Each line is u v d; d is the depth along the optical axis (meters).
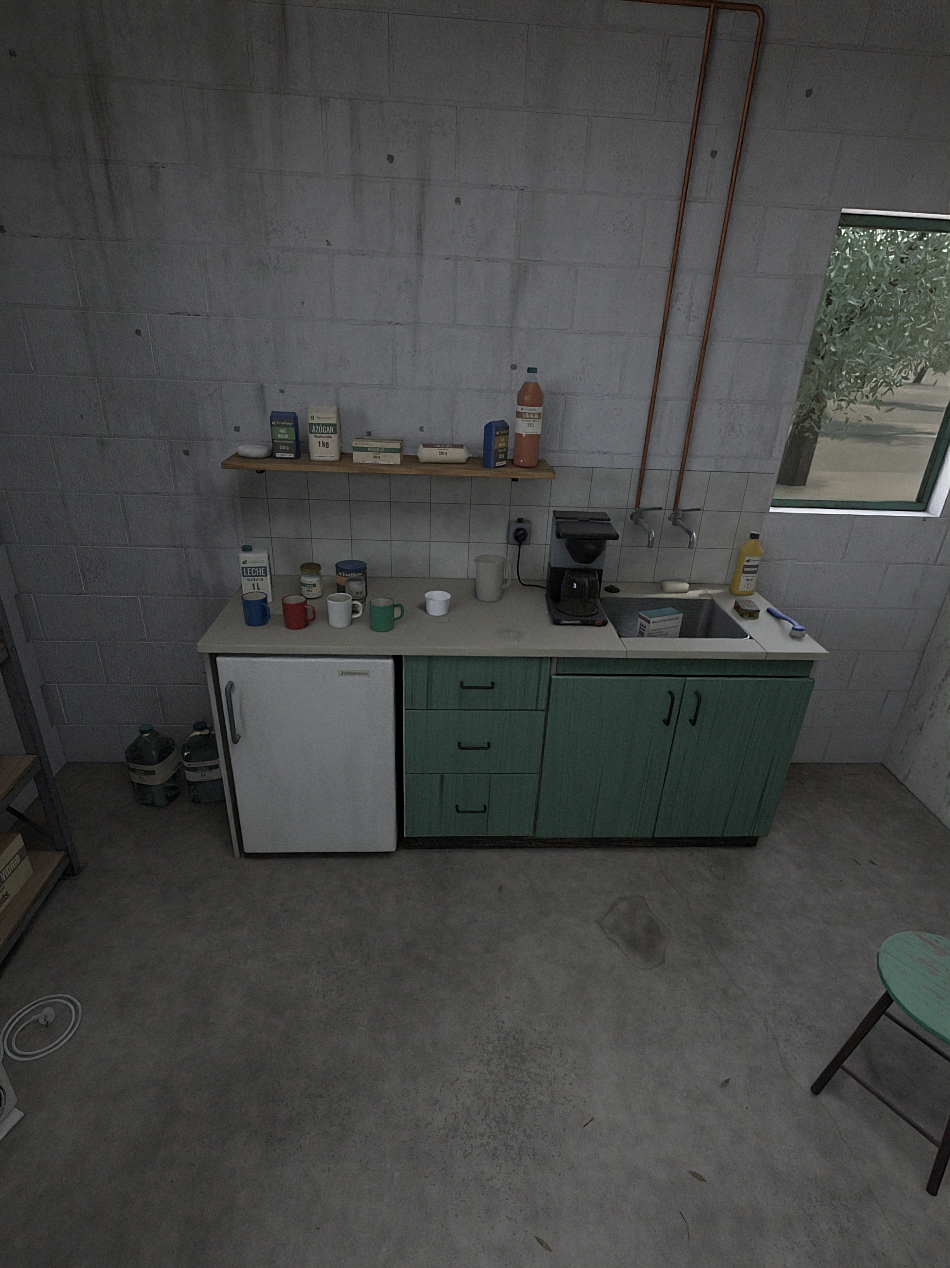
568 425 2.358
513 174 2.023
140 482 2.362
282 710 2.100
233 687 2.054
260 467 2.126
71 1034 1.786
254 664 2.023
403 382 2.265
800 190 2.084
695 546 2.576
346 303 2.150
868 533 2.606
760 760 2.310
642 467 2.410
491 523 2.489
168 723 2.807
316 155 1.974
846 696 2.942
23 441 2.279
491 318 2.194
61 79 1.864
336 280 2.120
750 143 2.022
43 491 2.358
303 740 2.154
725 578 2.643
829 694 2.932
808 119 2.004
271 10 1.825
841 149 2.044
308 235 2.061
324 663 2.035
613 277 2.162
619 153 2.015
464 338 2.216
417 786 2.275
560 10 1.861
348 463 2.180
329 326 2.176
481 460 2.331
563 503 2.471
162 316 2.136
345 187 2.013
